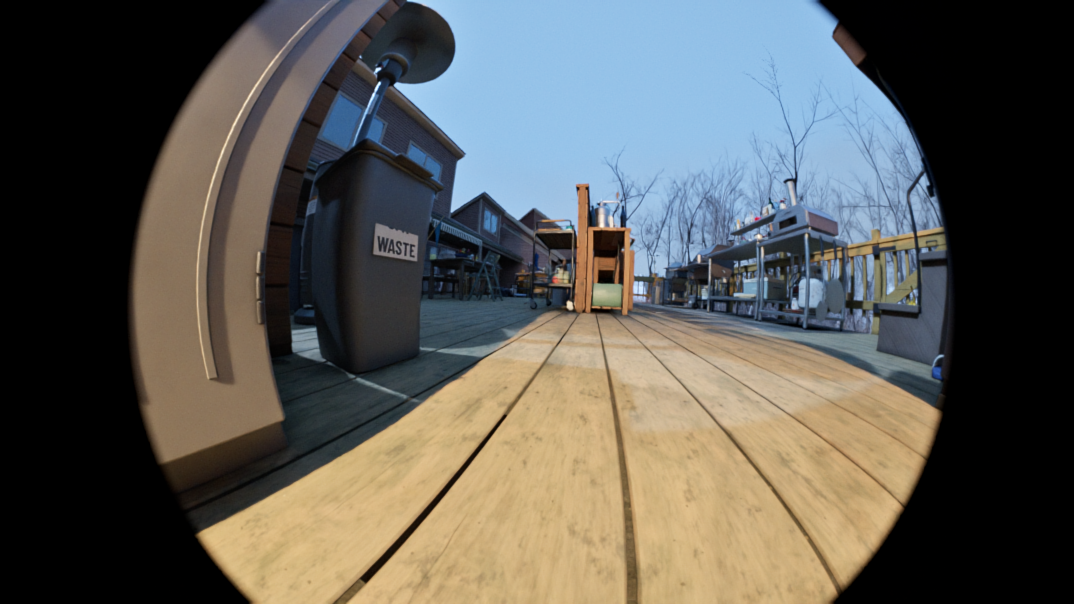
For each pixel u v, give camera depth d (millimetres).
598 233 1826
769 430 154
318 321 313
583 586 56
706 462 140
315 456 106
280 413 73
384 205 304
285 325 282
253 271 60
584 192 1723
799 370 297
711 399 260
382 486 108
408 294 398
